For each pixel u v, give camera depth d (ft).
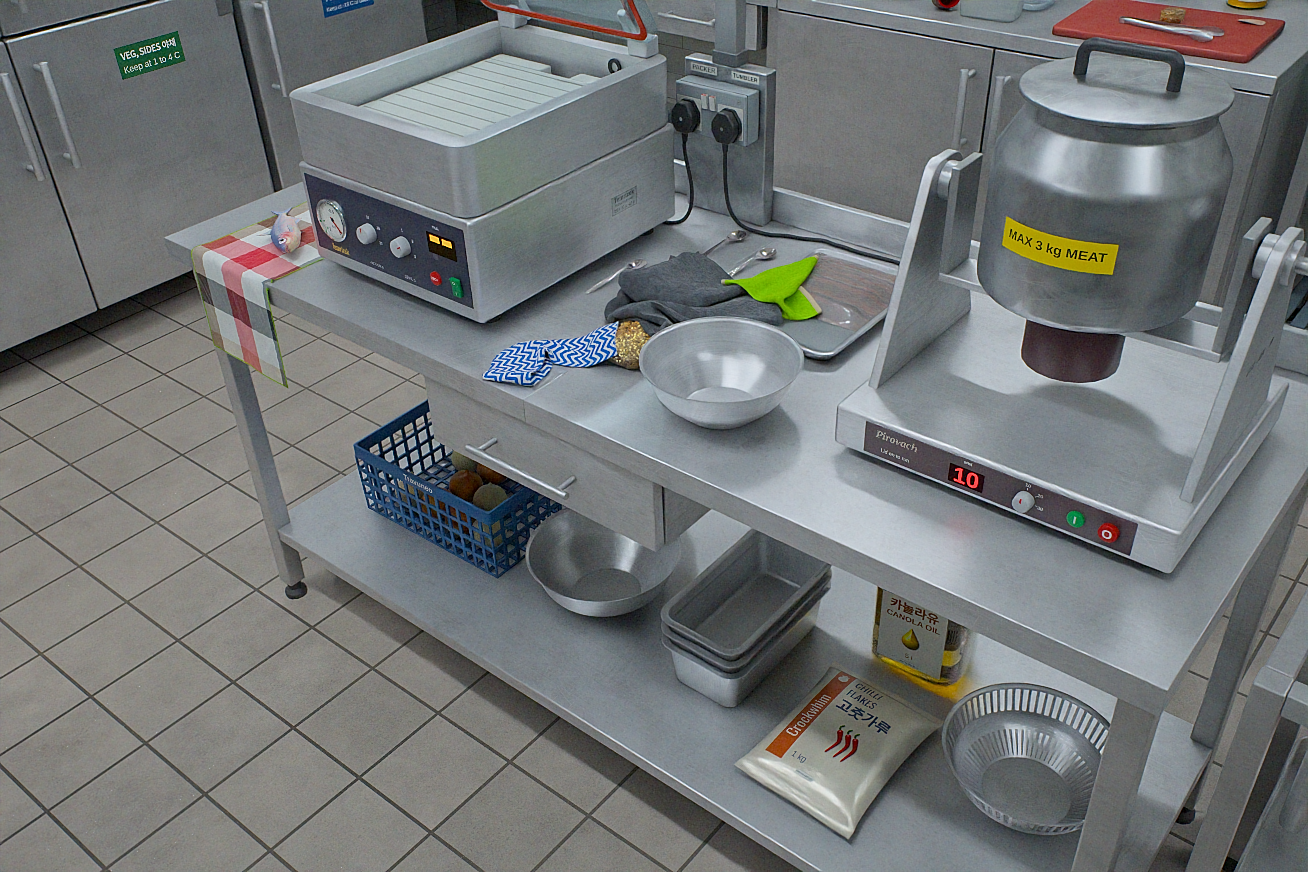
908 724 6.560
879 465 5.024
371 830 7.096
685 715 6.866
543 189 5.986
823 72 10.956
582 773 7.376
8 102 10.300
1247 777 4.265
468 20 16.973
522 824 7.088
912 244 4.845
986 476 4.642
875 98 10.738
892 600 6.795
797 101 11.283
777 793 6.401
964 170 4.721
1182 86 4.170
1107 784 4.465
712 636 7.090
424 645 8.332
